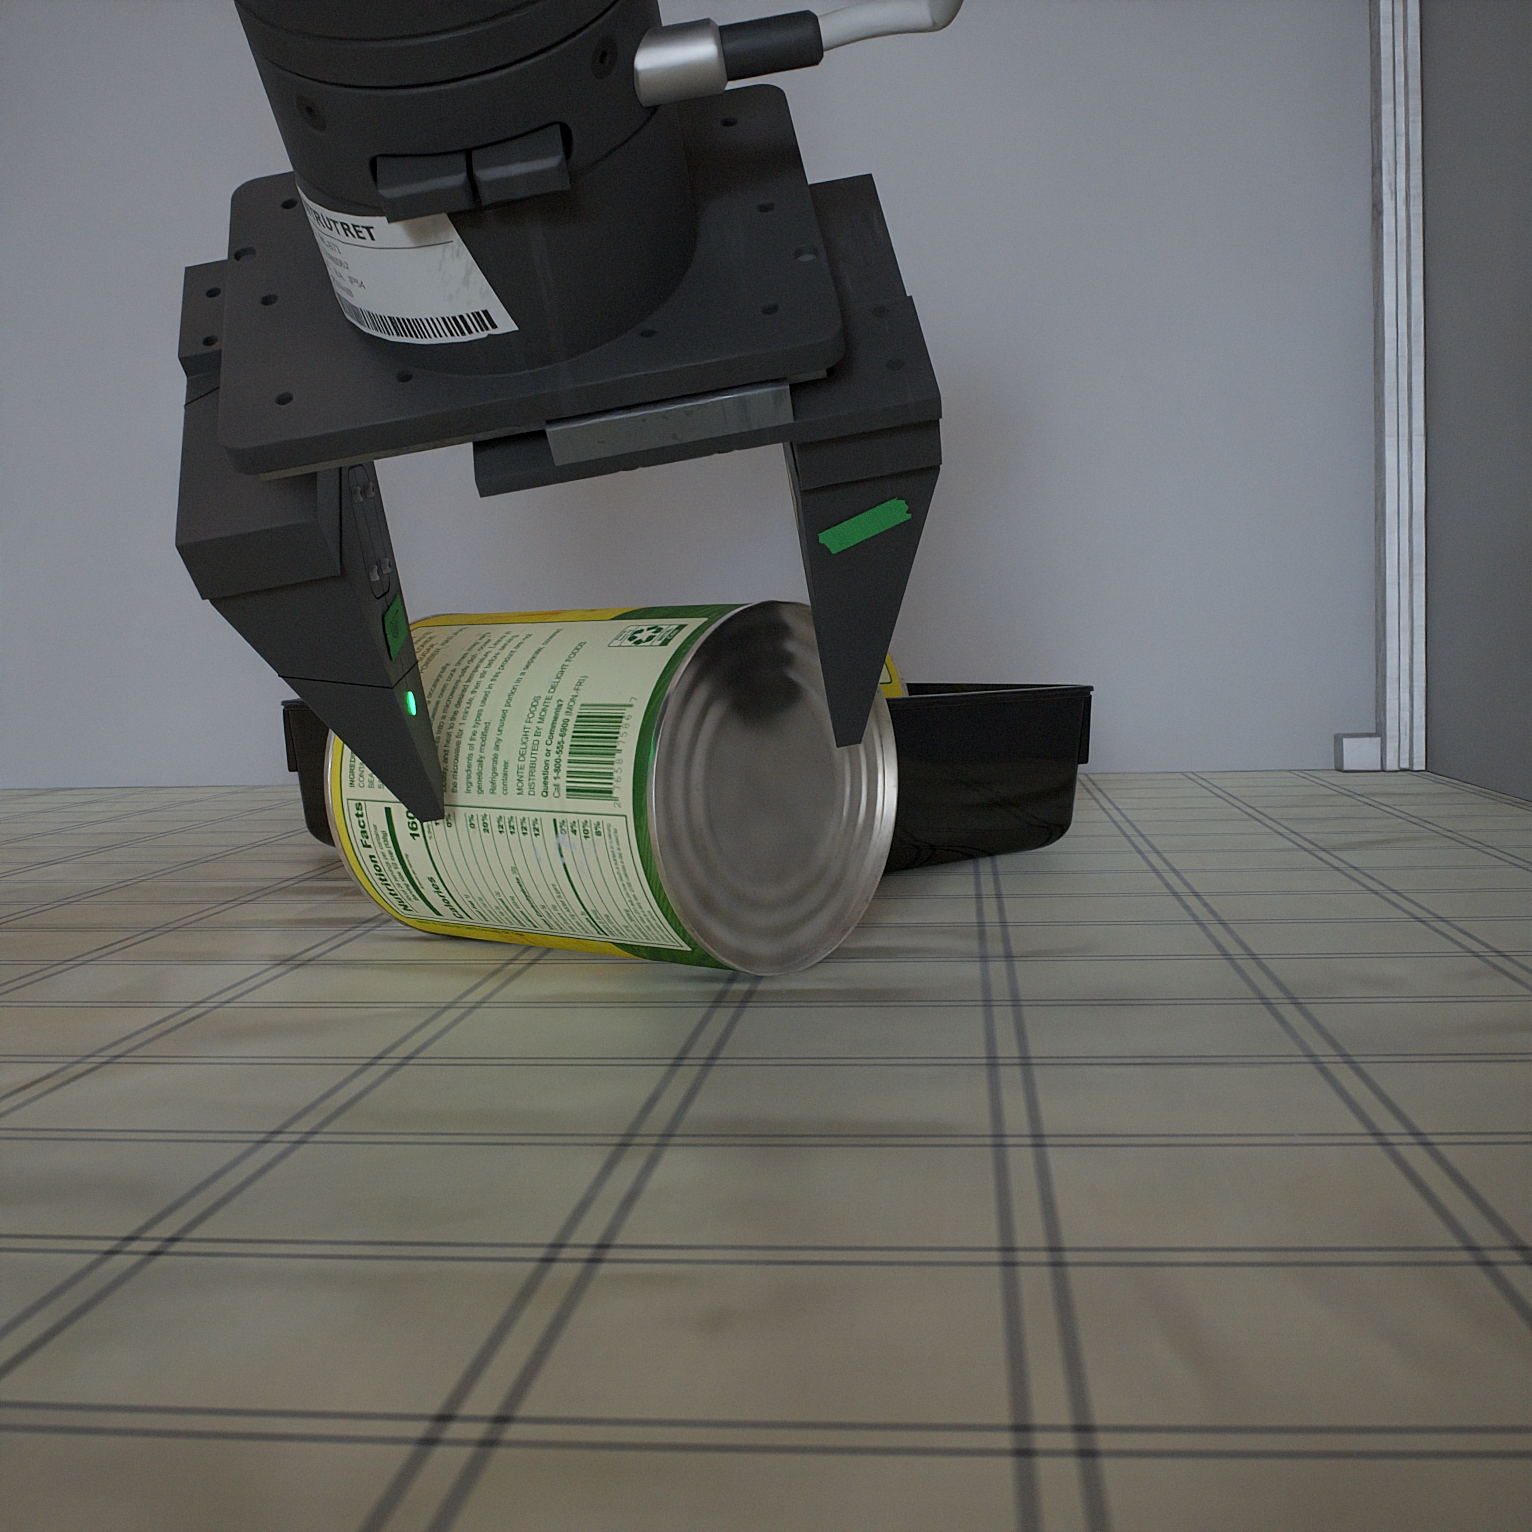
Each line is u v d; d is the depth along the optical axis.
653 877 0.380
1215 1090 0.294
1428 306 0.906
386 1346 0.193
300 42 0.276
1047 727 0.602
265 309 0.336
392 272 0.305
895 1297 0.205
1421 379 0.914
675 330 0.320
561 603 0.978
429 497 0.980
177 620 0.996
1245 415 0.942
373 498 0.387
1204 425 0.944
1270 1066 0.310
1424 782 0.863
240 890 0.566
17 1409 0.177
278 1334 0.197
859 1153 0.263
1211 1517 0.151
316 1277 0.215
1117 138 0.938
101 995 0.395
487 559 0.980
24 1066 0.328
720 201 0.340
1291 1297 0.202
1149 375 0.944
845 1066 0.317
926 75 0.945
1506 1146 0.258
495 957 0.435
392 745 0.385
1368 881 0.532
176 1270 0.218
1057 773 0.608
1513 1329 0.190
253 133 0.976
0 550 1.002
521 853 0.402
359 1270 0.217
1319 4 0.926
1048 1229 0.227
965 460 0.955
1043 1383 0.180
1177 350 0.942
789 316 0.319
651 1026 0.354
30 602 1.003
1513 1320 0.193
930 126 0.946
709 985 0.395
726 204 0.339
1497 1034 0.329
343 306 0.326
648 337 0.320
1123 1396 0.177
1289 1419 0.170
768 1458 0.165
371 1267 0.218
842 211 0.368
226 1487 0.160
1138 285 0.942
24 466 0.998
